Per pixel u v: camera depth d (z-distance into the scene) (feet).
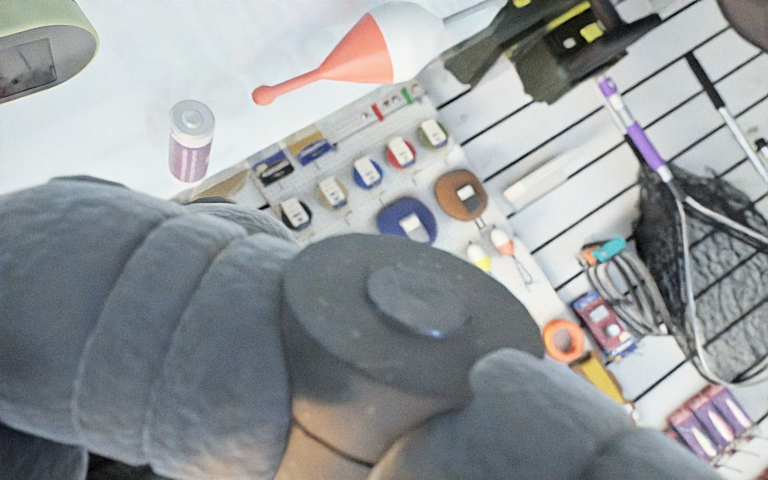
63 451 0.184
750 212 5.681
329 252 0.175
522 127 5.661
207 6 0.629
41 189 0.168
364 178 5.041
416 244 0.194
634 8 6.142
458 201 5.158
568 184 5.671
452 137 5.418
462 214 5.165
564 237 5.572
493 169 5.524
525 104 5.756
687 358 5.448
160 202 0.182
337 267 0.170
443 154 5.371
